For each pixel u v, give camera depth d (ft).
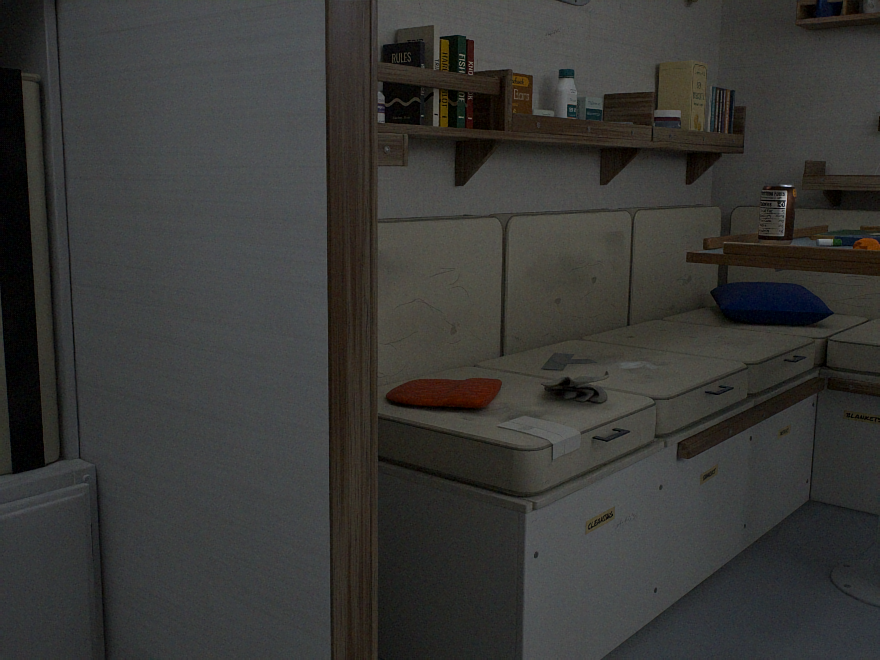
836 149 9.682
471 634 5.088
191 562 3.511
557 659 5.172
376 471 3.110
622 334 8.093
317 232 2.870
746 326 8.651
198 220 3.235
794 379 7.757
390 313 6.188
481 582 4.999
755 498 7.306
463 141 6.937
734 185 10.404
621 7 8.617
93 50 3.514
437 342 6.603
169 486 3.543
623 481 5.543
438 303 6.563
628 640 5.809
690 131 8.892
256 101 2.974
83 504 3.741
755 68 10.104
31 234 3.655
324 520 3.009
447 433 5.081
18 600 3.574
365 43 2.851
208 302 3.255
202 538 3.447
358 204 2.905
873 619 6.120
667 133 8.534
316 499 3.021
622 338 7.900
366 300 2.981
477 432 5.025
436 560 5.186
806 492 8.289
